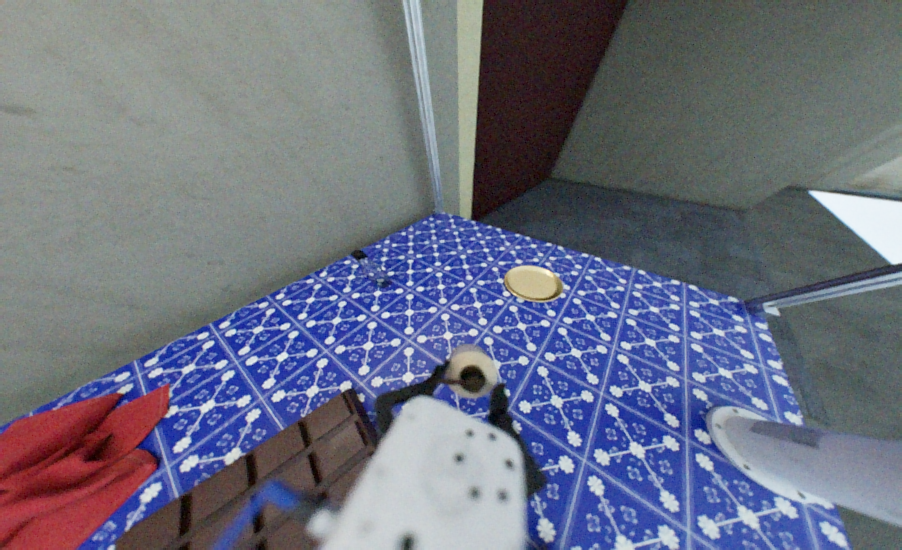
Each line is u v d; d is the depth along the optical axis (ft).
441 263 1.921
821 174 9.312
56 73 0.728
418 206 2.636
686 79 6.460
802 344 3.846
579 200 9.036
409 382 1.129
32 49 0.682
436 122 2.049
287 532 0.682
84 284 1.057
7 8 0.629
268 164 1.302
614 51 6.808
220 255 1.408
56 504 0.733
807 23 4.914
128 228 1.052
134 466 0.843
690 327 1.383
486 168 5.859
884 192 9.103
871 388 3.271
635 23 6.188
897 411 3.034
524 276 1.774
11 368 1.050
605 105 7.927
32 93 0.720
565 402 1.052
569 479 0.842
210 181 1.162
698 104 6.705
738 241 6.487
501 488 0.356
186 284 1.368
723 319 1.430
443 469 0.358
